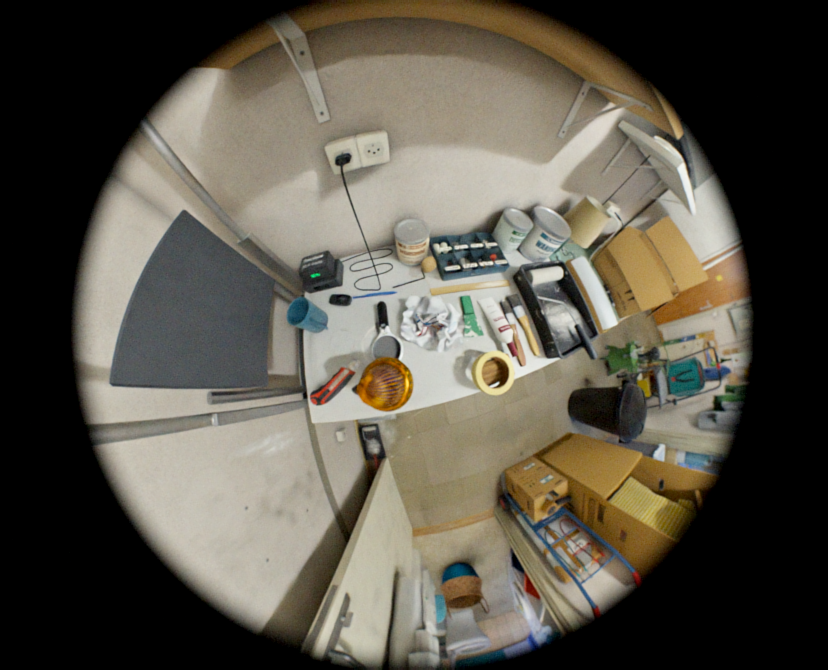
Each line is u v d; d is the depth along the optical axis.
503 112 0.134
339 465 0.636
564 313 0.380
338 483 0.558
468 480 0.880
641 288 0.295
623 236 0.316
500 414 1.021
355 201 0.314
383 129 0.170
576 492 0.420
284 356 0.531
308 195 0.256
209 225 0.180
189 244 0.100
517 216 0.368
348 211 0.335
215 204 0.126
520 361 0.358
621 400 0.497
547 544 0.272
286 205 0.254
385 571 0.261
